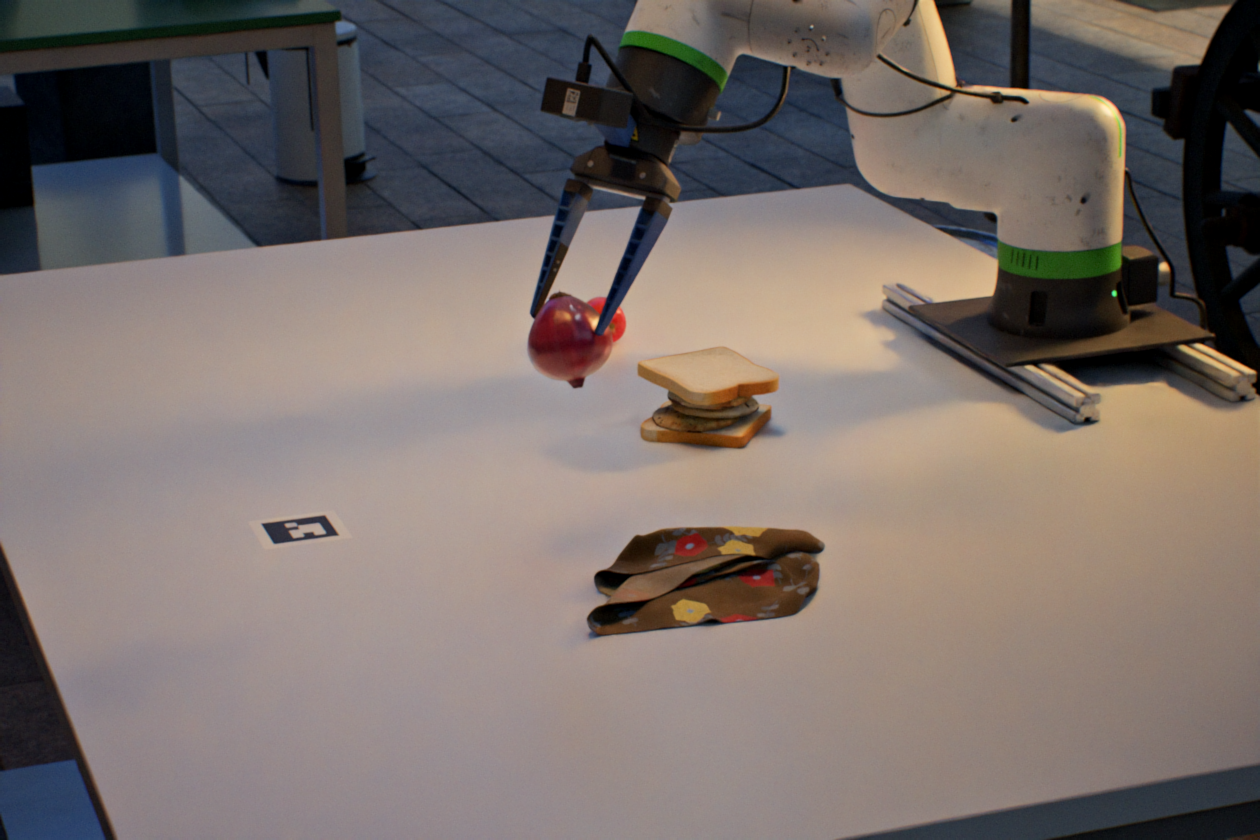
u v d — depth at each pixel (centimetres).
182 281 358.8
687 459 285.6
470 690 231.1
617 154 260.4
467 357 322.6
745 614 244.8
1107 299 310.5
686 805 209.3
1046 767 213.7
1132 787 210.3
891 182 316.9
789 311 337.0
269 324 338.3
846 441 289.6
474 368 318.3
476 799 211.4
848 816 206.8
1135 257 314.6
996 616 243.0
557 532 266.3
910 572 253.6
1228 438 286.8
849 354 319.2
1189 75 585.5
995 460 282.4
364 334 333.0
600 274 355.9
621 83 253.9
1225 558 254.5
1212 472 277.0
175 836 207.0
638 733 221.9
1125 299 314.5
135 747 222.3
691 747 219.1
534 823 207.2
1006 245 311.3
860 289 345.4
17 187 695.7
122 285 357.8
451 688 231.6
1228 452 282.6
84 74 817.9
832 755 216.9
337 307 344.7
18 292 356.0
